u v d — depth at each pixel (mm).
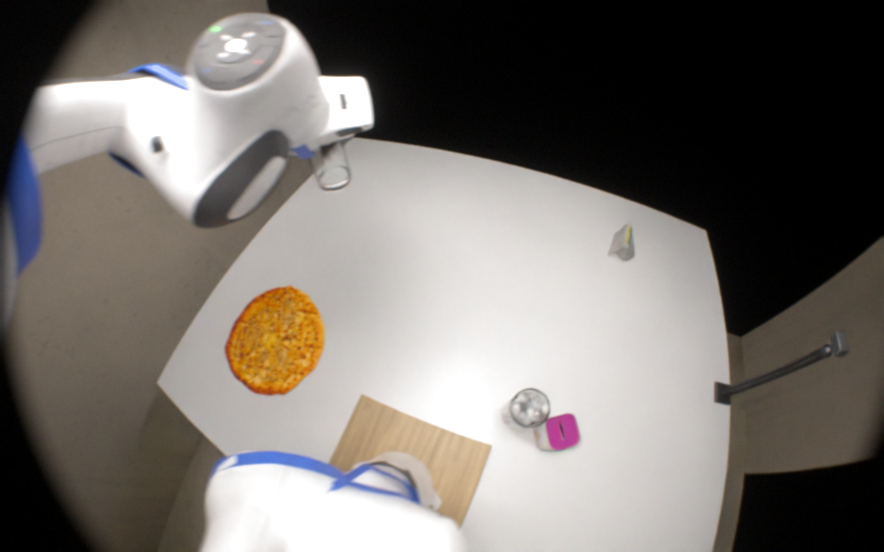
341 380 590
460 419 549
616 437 510
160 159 136
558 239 814
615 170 1042
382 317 678
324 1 774
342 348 632
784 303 1064
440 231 828
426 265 762
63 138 64
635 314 675
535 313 683
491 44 810
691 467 446
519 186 945
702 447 467
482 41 810
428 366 612
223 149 149
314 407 552
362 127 287
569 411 550
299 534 142
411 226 840
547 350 630
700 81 607
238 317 657
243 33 112
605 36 647
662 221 872
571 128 977
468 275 744
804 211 675
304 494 173
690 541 345
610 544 380
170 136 134
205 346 614
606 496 441
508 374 601
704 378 563
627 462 477
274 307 678
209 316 666
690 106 692
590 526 409
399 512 181
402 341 644
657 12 508
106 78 84
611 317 672
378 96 1137
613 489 448
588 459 490
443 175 977
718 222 975
